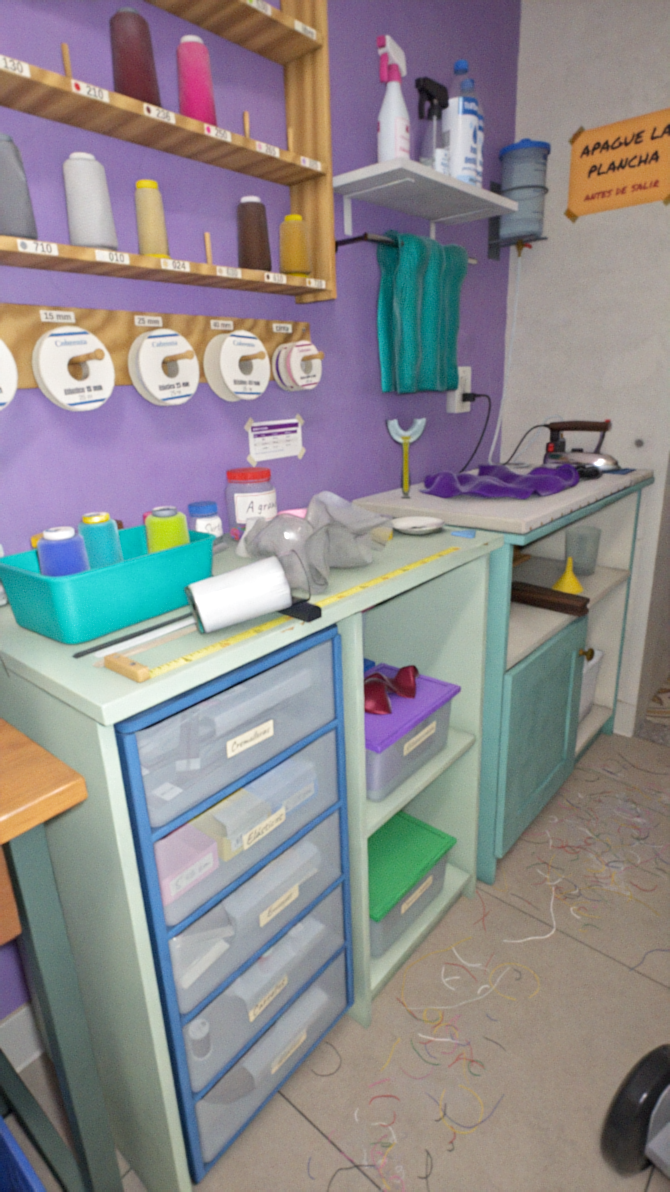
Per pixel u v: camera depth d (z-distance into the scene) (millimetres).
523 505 1288
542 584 1755
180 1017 790
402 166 1158
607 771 1849
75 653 687
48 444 949
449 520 1267
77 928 811
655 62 1537
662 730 2051
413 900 1241
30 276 888
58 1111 1030
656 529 1814
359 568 969
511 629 1452
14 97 798
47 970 581
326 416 1401
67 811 720
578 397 1860
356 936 1084
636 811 1675
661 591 1969
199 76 939
